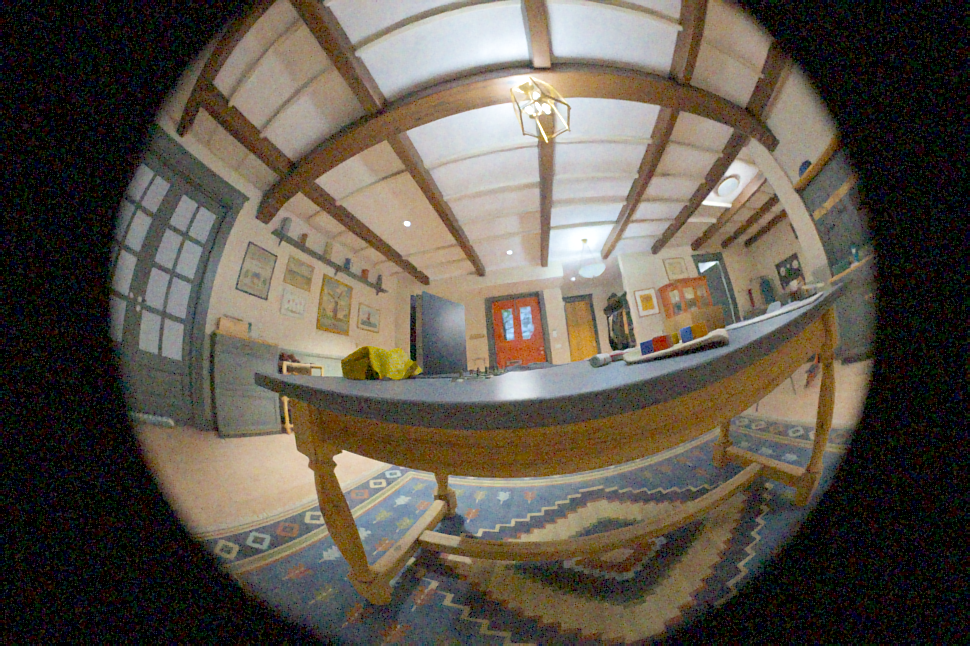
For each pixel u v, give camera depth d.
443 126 1.549
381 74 0.917
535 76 0.951
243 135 0.654
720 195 2.014
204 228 0.766
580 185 2.400
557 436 0.246
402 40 0.683
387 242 3.277
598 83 0.935
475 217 2.960
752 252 3.235
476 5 0.481
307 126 1.087
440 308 0.885
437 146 1.762
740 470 0.343
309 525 0.357
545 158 1.823
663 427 0.214
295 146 1.216
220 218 0.957
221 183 0.807
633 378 0.176
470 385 0.342
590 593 0.169
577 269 4.796
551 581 0.265
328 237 2.713
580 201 2.705
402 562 0.303
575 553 0.334
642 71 0.833
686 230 3.247
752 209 2.035
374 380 0.468
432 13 0.517
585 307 6.098
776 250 2.264
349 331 3.040
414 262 4.068
